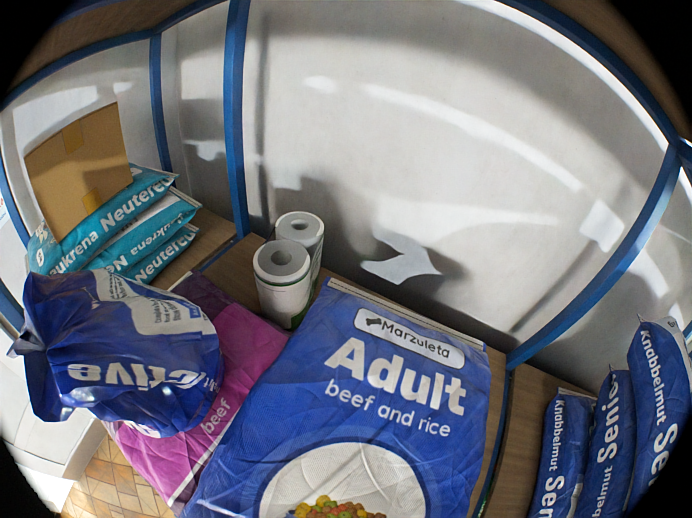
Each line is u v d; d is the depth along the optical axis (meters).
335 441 0.222
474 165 0.465
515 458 0.369
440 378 0.301
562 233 0.425
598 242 0.364
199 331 0.230
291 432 0.222
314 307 0.369
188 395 0.194
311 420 0.236
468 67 0.325
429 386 0.286
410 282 0.787
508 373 0.584
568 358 0.605
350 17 0.339
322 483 0.184
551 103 0.272
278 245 0.470
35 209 0.283
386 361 0.303
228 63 0.386
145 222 0.486
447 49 0.318
